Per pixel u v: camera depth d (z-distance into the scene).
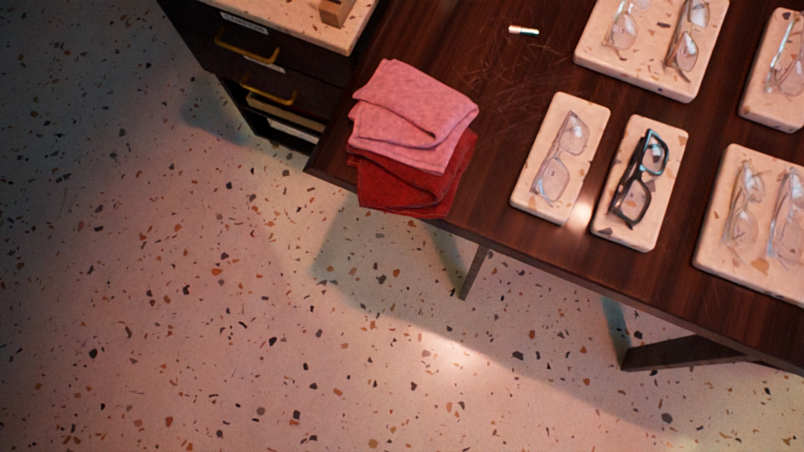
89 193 1.593
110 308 1.487
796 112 0.743
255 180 1.585
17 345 1.466
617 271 0.710
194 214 1.560
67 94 1.697
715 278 0.702
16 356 1.457
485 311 1.444
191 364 1.433
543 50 0.814
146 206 1.573
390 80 0.769
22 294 1.508
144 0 1.794
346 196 1.559
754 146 0.755
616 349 1.403
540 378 1.388
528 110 0.785
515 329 1.427
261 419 1.385
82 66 1.726
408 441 1.355
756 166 0.722
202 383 1.417
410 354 1.418
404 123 0.727
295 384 1.407
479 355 1.411
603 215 0.709
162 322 1.470
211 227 1.546
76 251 1.540
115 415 1.402
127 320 1.475
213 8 0.919
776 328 0.680
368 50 0.849
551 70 0.803
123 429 1.390
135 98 1.683
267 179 1.585
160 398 1.410
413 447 1.351
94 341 1.461
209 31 1.007
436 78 0.807
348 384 1.402
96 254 1.535
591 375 1.386
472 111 0.774
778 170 0.719
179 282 1.501
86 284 1.510
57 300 1.499
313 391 1.400
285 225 1.539
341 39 0.846
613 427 1.347
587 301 1.442
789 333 0.678
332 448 1.357
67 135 1.654
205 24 0.987
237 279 1.497
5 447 1.390
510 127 0.778
